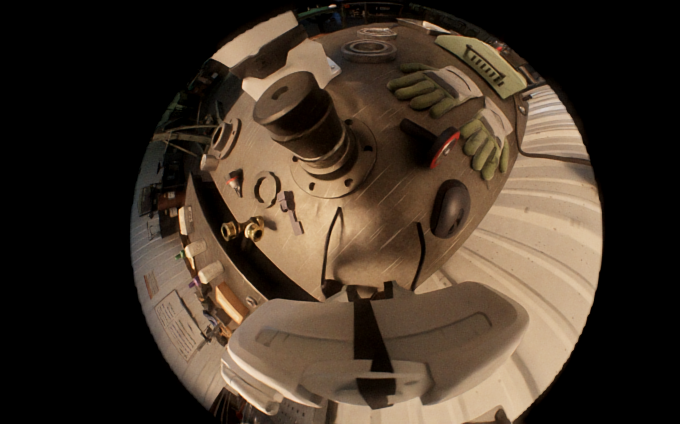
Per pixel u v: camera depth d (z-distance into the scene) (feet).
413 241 0.617
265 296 0.604
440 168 0.511
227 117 0.307
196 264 0.588
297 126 0.165
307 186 0.493
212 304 0.731
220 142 0.311
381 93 0.392
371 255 0.639
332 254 0.638
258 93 0.202
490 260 0.511
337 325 0.201
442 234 0.544
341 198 0.560
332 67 0.289
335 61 0.275
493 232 0.588
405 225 0.594
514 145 0.382
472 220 0.581
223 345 1.548
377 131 0.467
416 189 0.545
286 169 0.512
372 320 0.182
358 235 0.609
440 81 0.268
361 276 0.675
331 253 0.637
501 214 0.574
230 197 0.534
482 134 0.358
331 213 0.579
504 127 0.310
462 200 0.439
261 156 0.478
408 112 0.427
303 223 0.592
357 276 0.675
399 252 0.634
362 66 0.307
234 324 0.847
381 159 0.508
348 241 0.618
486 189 0.524
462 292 0.227
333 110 0.189
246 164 0.482
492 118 0.298
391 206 0.569
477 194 0.537
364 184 0.542
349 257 0.642
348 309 0.251
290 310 0.241
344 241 0.618
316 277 0.681
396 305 0.246
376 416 0.185
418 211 0.574
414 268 0.662
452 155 0.485
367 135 0.432
